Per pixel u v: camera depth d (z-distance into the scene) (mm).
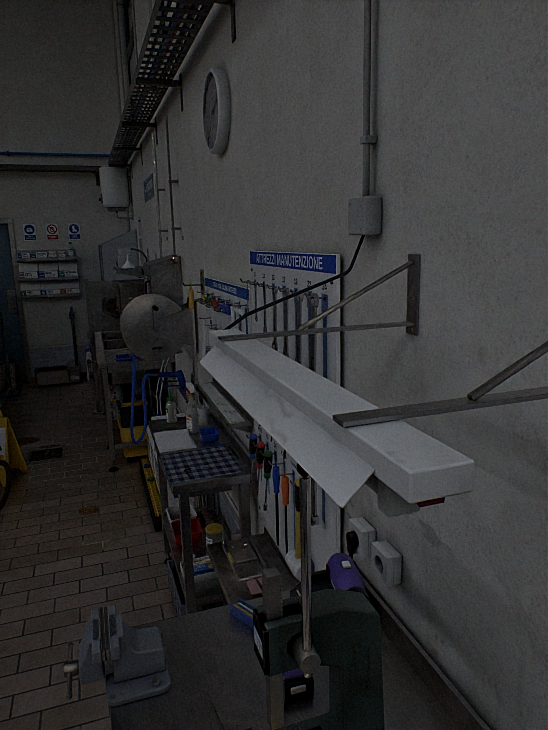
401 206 1123
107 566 3186
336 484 500
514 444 876
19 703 2247
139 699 1131
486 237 894
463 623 1050
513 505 891
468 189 925
